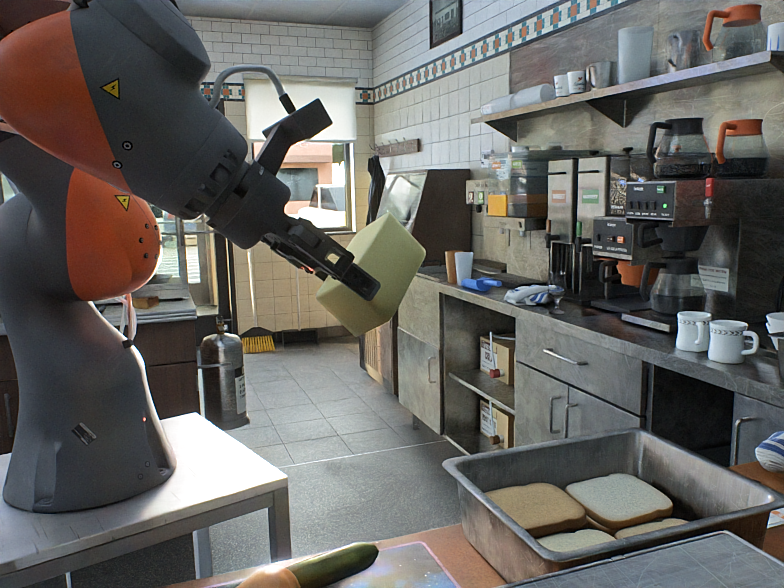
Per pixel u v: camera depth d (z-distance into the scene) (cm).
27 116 52.3
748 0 225.6
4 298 92.8
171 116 55.0
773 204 200.3
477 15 403.8
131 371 97.9
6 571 79.5
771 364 160.5
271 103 563.1
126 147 54.2
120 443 95.2
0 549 82.1
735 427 150.0
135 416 97.9
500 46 381.5
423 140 496.0
